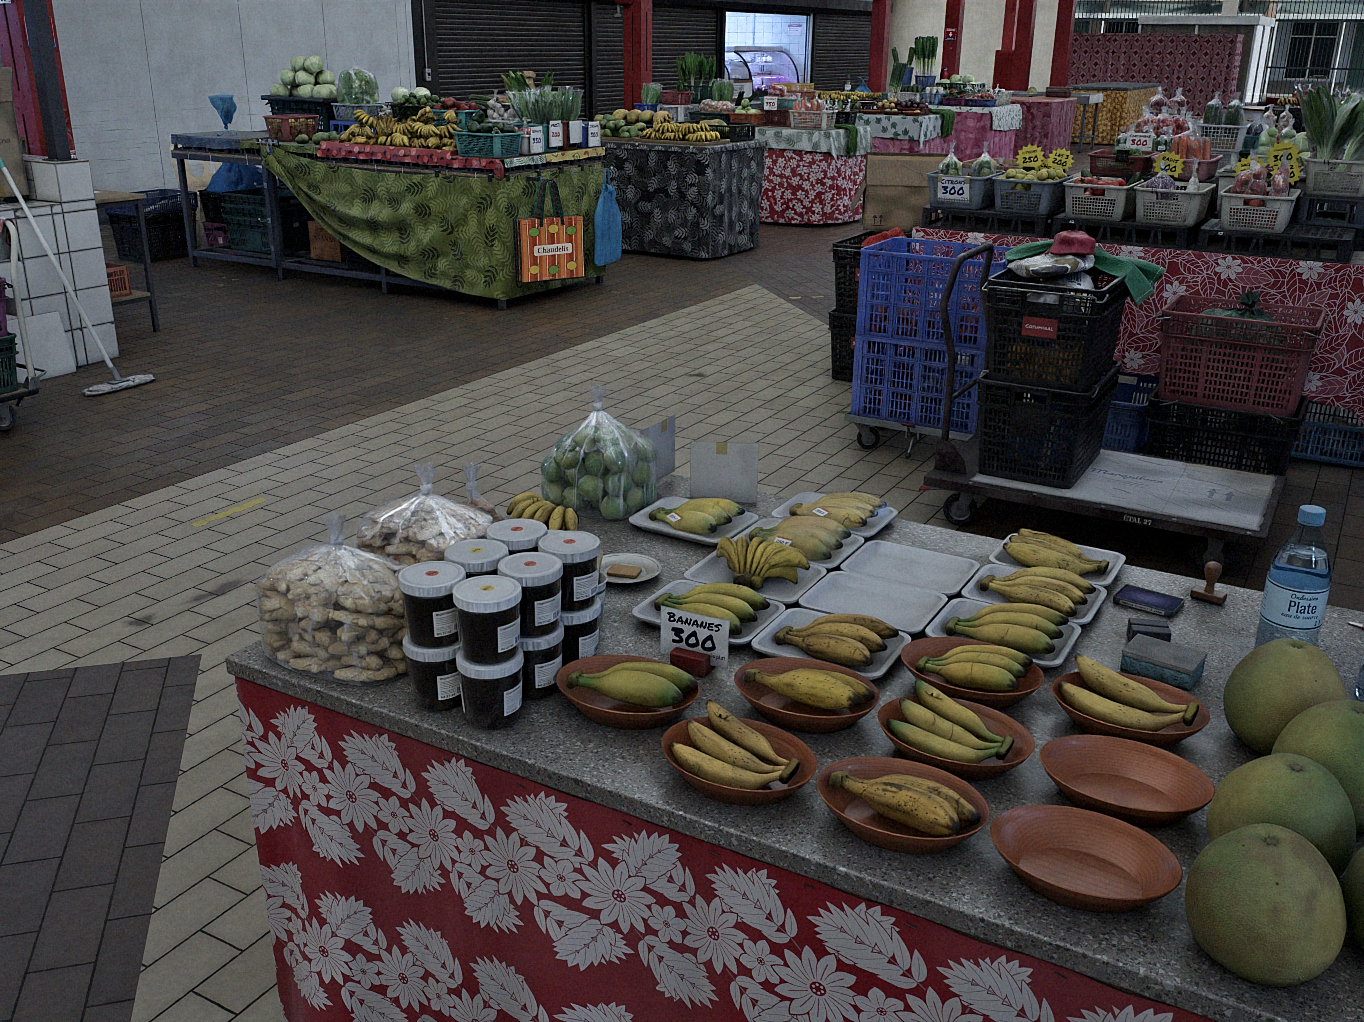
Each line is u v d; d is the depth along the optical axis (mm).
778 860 1368
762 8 22406
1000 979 1275
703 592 1910
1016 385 4324
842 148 11694
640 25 17506
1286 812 1249
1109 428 5361
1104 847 1347
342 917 1808
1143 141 8464
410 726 1607
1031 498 4339
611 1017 1608
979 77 37957
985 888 1300
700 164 9690
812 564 2047
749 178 10319
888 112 14046
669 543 2176
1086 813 1364
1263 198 5091
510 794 1558
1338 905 1139
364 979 1825
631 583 2010
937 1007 1330
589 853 1520
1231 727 1561
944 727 1516
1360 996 1159
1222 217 5205
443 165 7942
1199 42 26524
